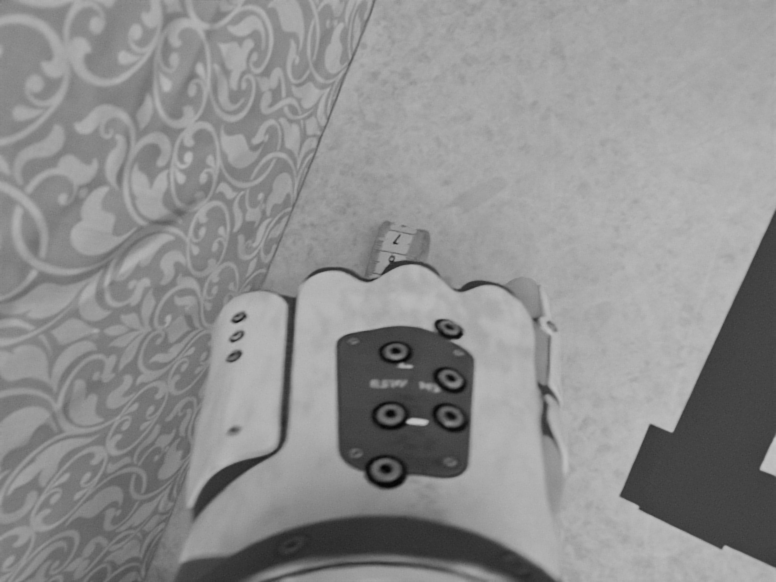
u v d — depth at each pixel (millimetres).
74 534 227
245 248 260
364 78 280
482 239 262
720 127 241
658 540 239
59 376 185
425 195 270
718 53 242
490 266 261
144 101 172
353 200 278
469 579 58
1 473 179
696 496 236
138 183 183
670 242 243
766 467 231
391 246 249
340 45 267
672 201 244
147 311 213
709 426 236
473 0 268
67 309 177
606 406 247
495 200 262
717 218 239
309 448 103
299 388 115
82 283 178
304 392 114
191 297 236
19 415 176
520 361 130
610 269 249
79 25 144
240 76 209
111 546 256
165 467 272
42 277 163
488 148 264
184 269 224
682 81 245
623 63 251
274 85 231
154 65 171
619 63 251
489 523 92
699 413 237
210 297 249
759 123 237
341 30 262
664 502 239
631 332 245
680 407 240
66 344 182
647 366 243
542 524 96
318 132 280
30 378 174
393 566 57
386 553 59
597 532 245
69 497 214
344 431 106
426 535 63
